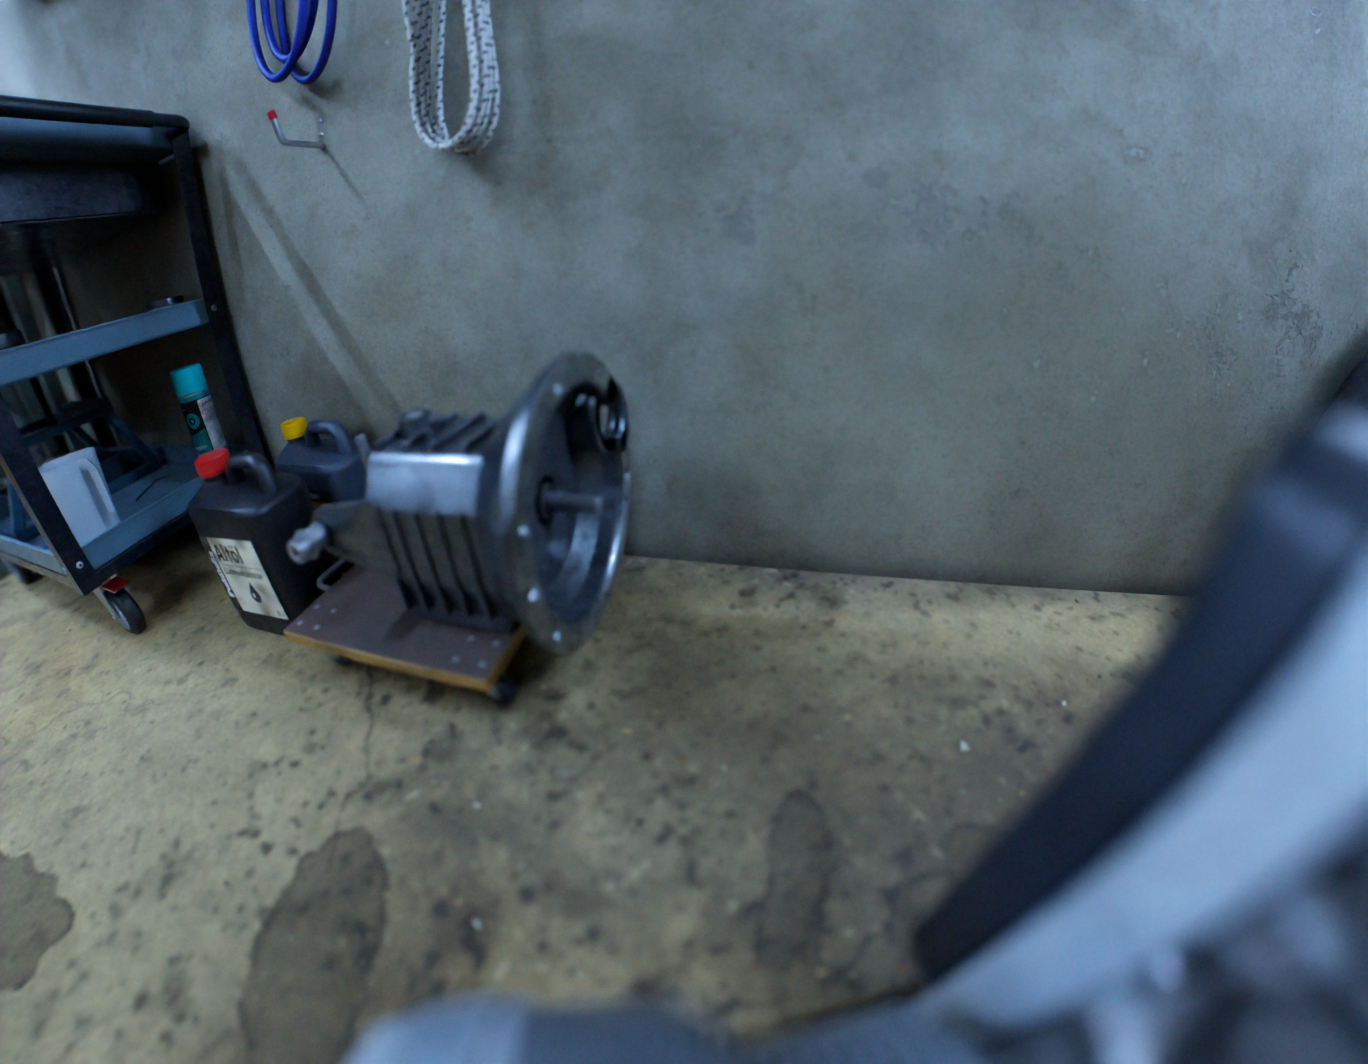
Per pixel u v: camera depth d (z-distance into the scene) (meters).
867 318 0.620
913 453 0.703
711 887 0.402
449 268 0.651
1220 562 0.102
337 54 0.484
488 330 0.695
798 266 0.600
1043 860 0.144
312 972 0.286
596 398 0.599
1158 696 0.116
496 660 0.536
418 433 0.509
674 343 0.674
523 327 0.687
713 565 0.842
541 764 0.510
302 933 0.312
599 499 0.561
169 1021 0.216
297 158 0.569
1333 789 0.063
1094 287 0.541
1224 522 0.659
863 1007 0.305
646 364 0.694
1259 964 0.069
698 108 0.513
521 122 0.538
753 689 0.613
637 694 0.604
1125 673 0.600
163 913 0.286
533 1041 0.126
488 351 0.712
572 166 0.565
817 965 0.338
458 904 0.367
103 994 0.212
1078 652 0.644
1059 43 0.397
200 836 0.362
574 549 0.663
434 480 0.480
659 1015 0.153
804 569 0.829
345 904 0.346
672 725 0.564
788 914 0.378
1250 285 0.479
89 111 0.342
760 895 0.395
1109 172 0.463
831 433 0.707
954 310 0.595
